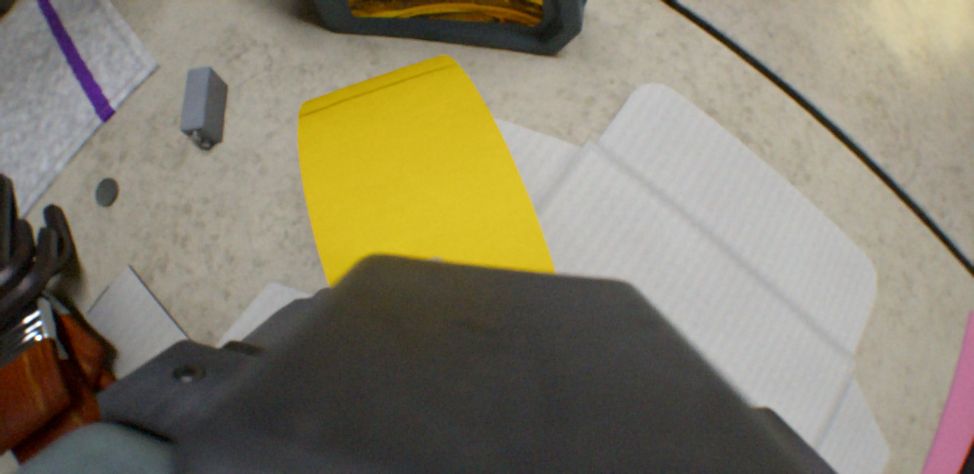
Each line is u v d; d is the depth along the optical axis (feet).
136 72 0.879
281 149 0.816
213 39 0.911
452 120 0.339
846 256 0.701
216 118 0.803
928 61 0.867
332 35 0.897
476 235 0.305
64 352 0.605
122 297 0.720
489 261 0.303
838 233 0.717
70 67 0.901
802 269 0.700
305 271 0.742
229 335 0.698
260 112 0.844
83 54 0.911
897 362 0.631
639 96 0.822
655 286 0.706
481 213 0.308
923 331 0.644
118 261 0.753
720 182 0.761
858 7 0.922
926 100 0.825
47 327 0.573
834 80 0.843
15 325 0.563
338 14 0.833
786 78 0.845
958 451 0.548
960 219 0.717
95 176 0.814
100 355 0.628
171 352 0.177
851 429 0.592
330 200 0.315
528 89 0.842
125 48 0.905
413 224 0.306
